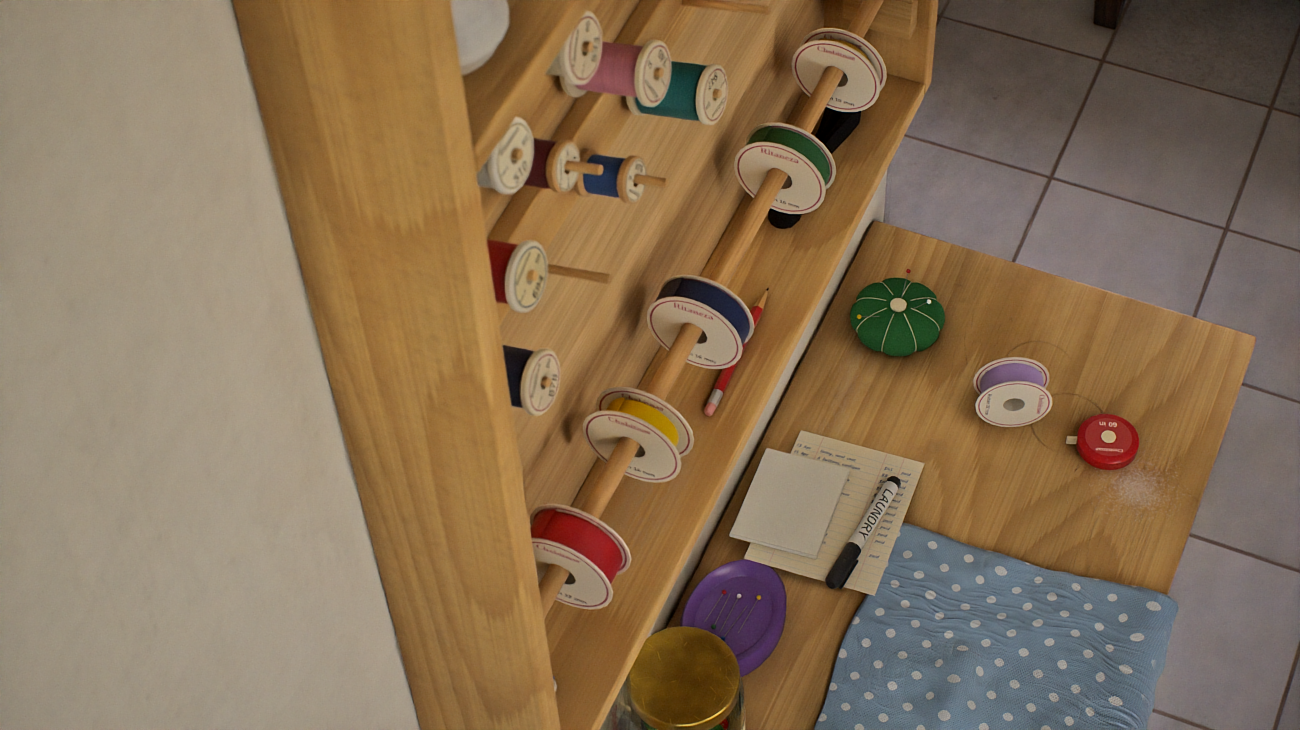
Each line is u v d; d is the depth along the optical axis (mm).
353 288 870
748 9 1151
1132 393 1763
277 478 922
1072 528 1684
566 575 1167
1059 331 1806
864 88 1397
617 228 1226
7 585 743
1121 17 3179
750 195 1456
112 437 780
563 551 1152
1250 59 3112
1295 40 3134
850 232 1436
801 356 1810
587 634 1249
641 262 1288
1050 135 3035
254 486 904
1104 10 3136
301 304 892
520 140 881
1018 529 1686
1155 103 3065
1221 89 3077
